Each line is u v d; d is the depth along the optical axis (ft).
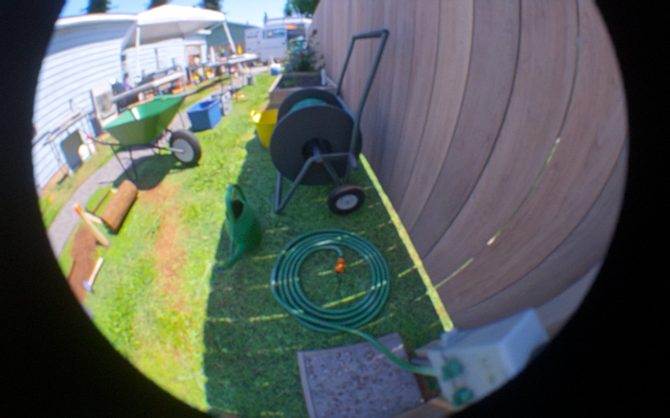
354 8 3.698
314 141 2.748
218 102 6.467
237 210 2.540
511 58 0.727
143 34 7.998
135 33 6.904
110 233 1.429
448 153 1.578
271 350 0.978
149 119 2.430
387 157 3.042
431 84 1.730
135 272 1.149
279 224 2.732
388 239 2.487
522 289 0.449
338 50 5.889
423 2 1.484
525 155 0.720
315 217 2.912
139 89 3.644
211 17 9.914
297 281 1.842
